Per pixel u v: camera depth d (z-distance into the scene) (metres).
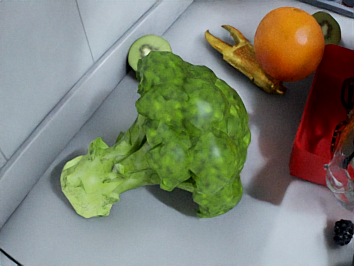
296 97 0.448
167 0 0.512
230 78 0.475
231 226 0.357
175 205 0.375
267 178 0.385
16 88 0.339
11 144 0.358
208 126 0.279
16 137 0.361
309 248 0.335
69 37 0.380
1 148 0.346
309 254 0.331
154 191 0.387
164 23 0.529
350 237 0.321
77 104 0.421
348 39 0.509
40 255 0.350
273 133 0.419
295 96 0.449
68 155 0.422
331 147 0.369
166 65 0.285
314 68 0.398
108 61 0.445
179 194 0.382
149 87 0.283
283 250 0.337
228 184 0.307
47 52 0.359
